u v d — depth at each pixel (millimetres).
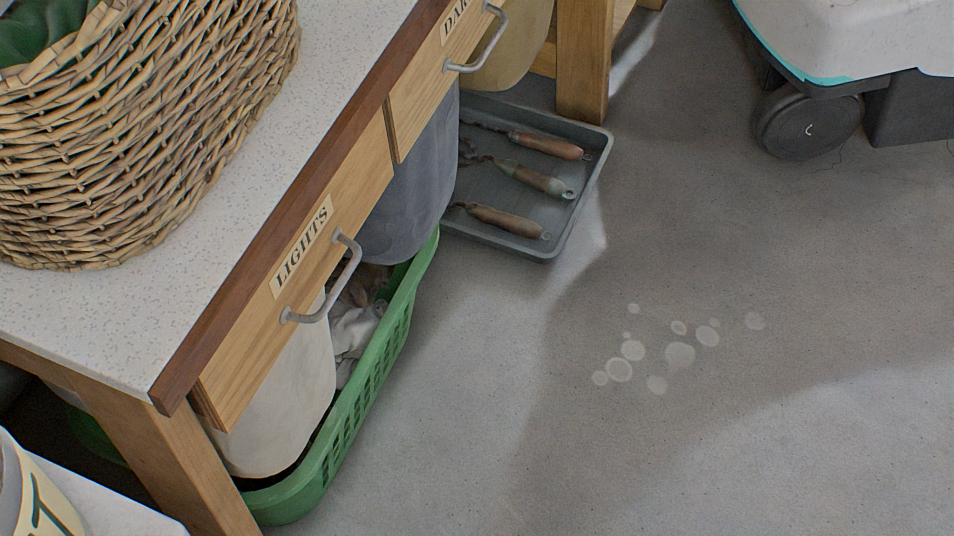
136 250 943
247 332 1033
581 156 2084
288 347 1269
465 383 1861
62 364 918
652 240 2000
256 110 1025
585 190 2011
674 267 1967
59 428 1849
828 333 1882
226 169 998
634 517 1723
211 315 916
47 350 906
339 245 1158
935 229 1986
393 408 1842
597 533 1712
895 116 1961
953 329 1876
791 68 1895
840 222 2003
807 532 1698
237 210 973
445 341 1906
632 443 1790
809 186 2049
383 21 1090
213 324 917
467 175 2093
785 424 1796
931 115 1973
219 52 899
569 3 1929
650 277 1958
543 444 1795
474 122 2139
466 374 1870
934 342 1864
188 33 848
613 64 2234
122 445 1082
